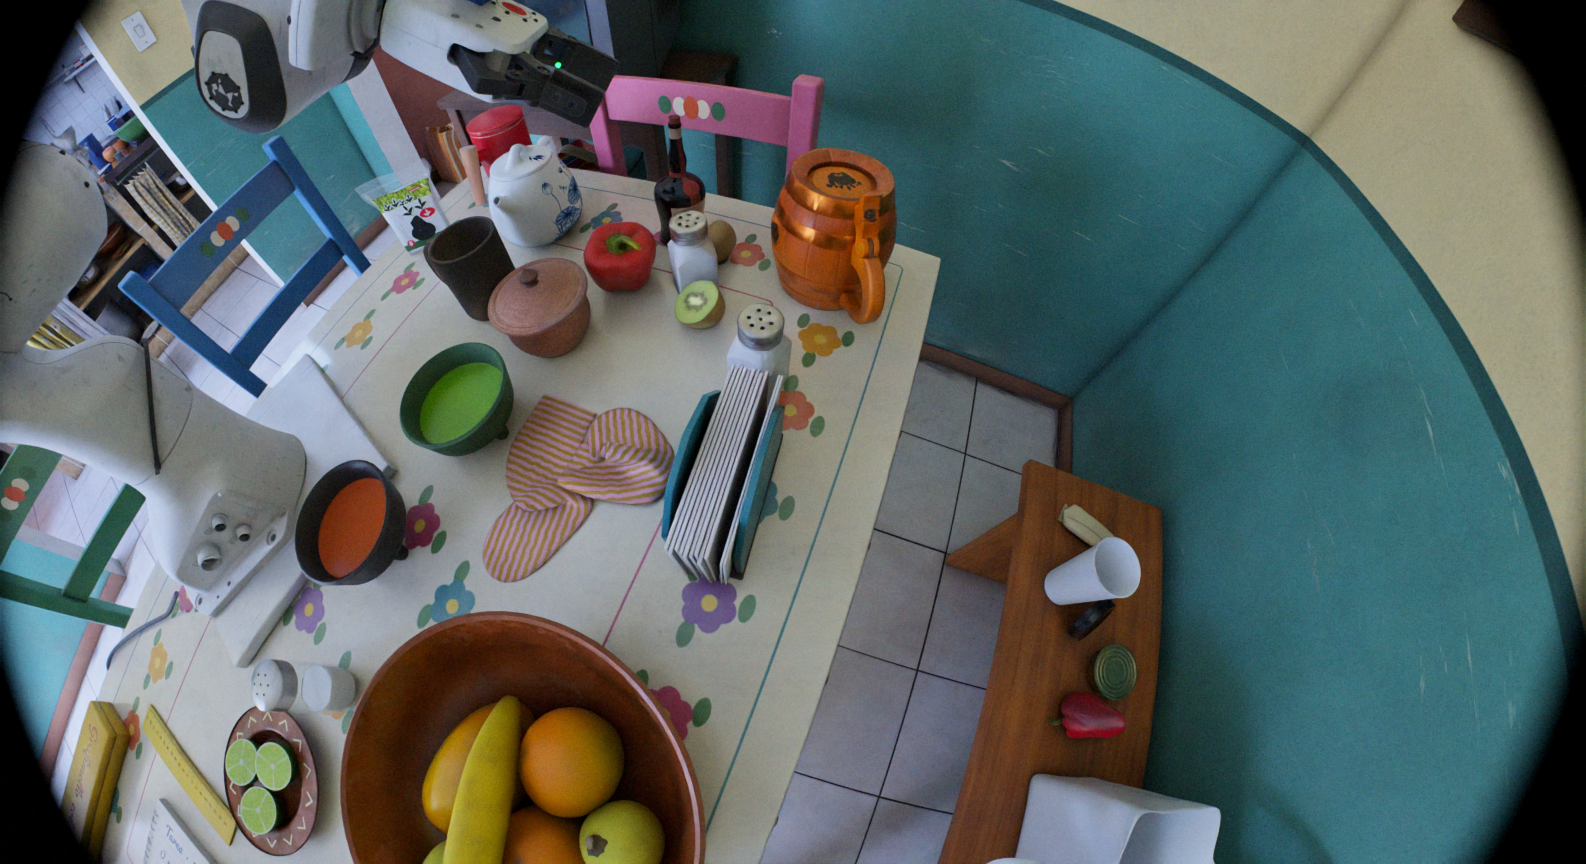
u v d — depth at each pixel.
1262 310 0.608
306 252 1.332
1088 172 0.783
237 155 0.895
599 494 0.374
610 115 0.582
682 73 0.756
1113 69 0.598
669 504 0.302
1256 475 0.557
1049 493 0.762
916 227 1.073
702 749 0.298
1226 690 0.470
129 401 0.163
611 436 0.411
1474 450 0.211
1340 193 0.428
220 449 0.251
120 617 0.336
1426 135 0.256
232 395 1.186
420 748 0.242
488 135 0.499
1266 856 0.279
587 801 0.221
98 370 0.138
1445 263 0.254
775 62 0.824
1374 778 0.210
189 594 0.255
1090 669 0.602
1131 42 0.544
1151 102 0.611
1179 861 0.313
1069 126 0.724
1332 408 0.429
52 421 0.105
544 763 0.221
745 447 0.333
